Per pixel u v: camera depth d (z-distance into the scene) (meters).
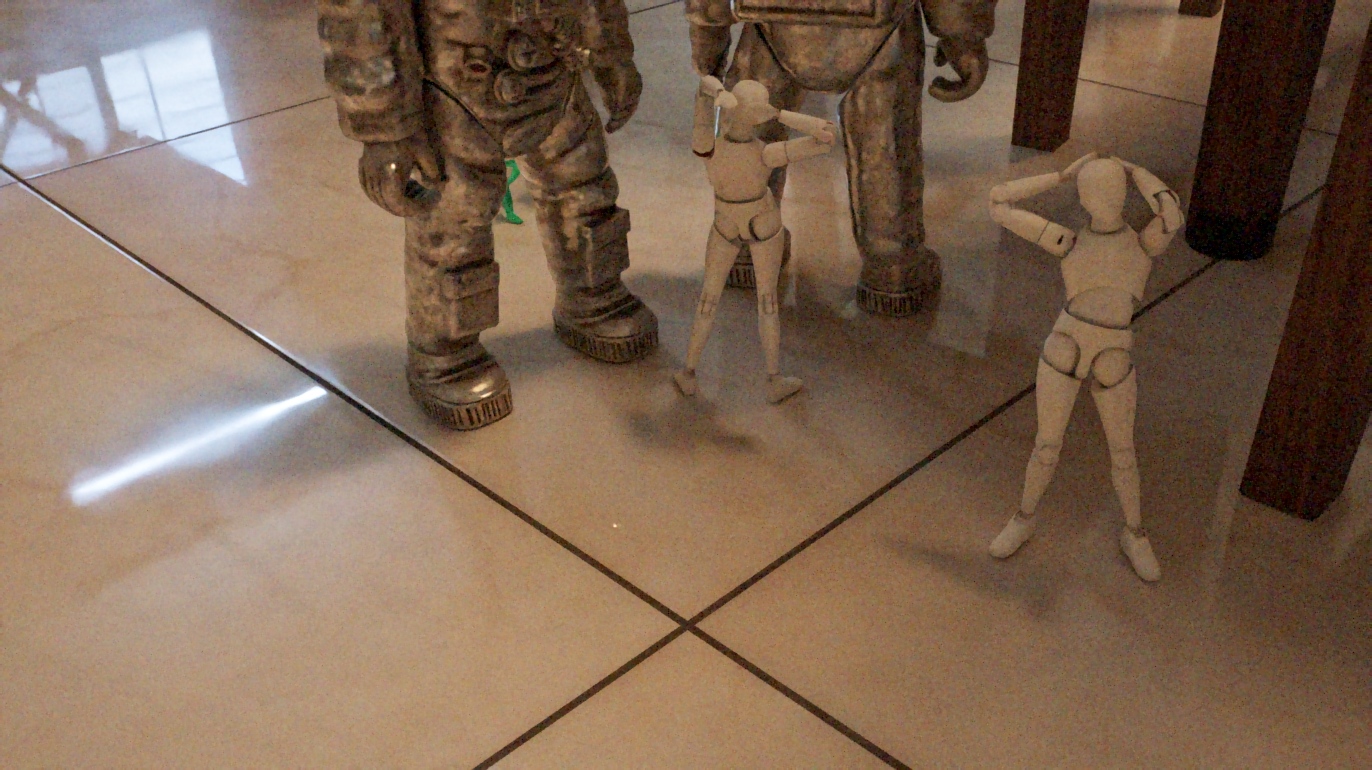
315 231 0.705
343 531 0.465
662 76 0.935
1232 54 0.598
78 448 0.518
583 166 0.521
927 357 0.564
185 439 0.522
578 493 0.482
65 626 0.423
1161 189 0.366
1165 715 0.376
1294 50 0.577
